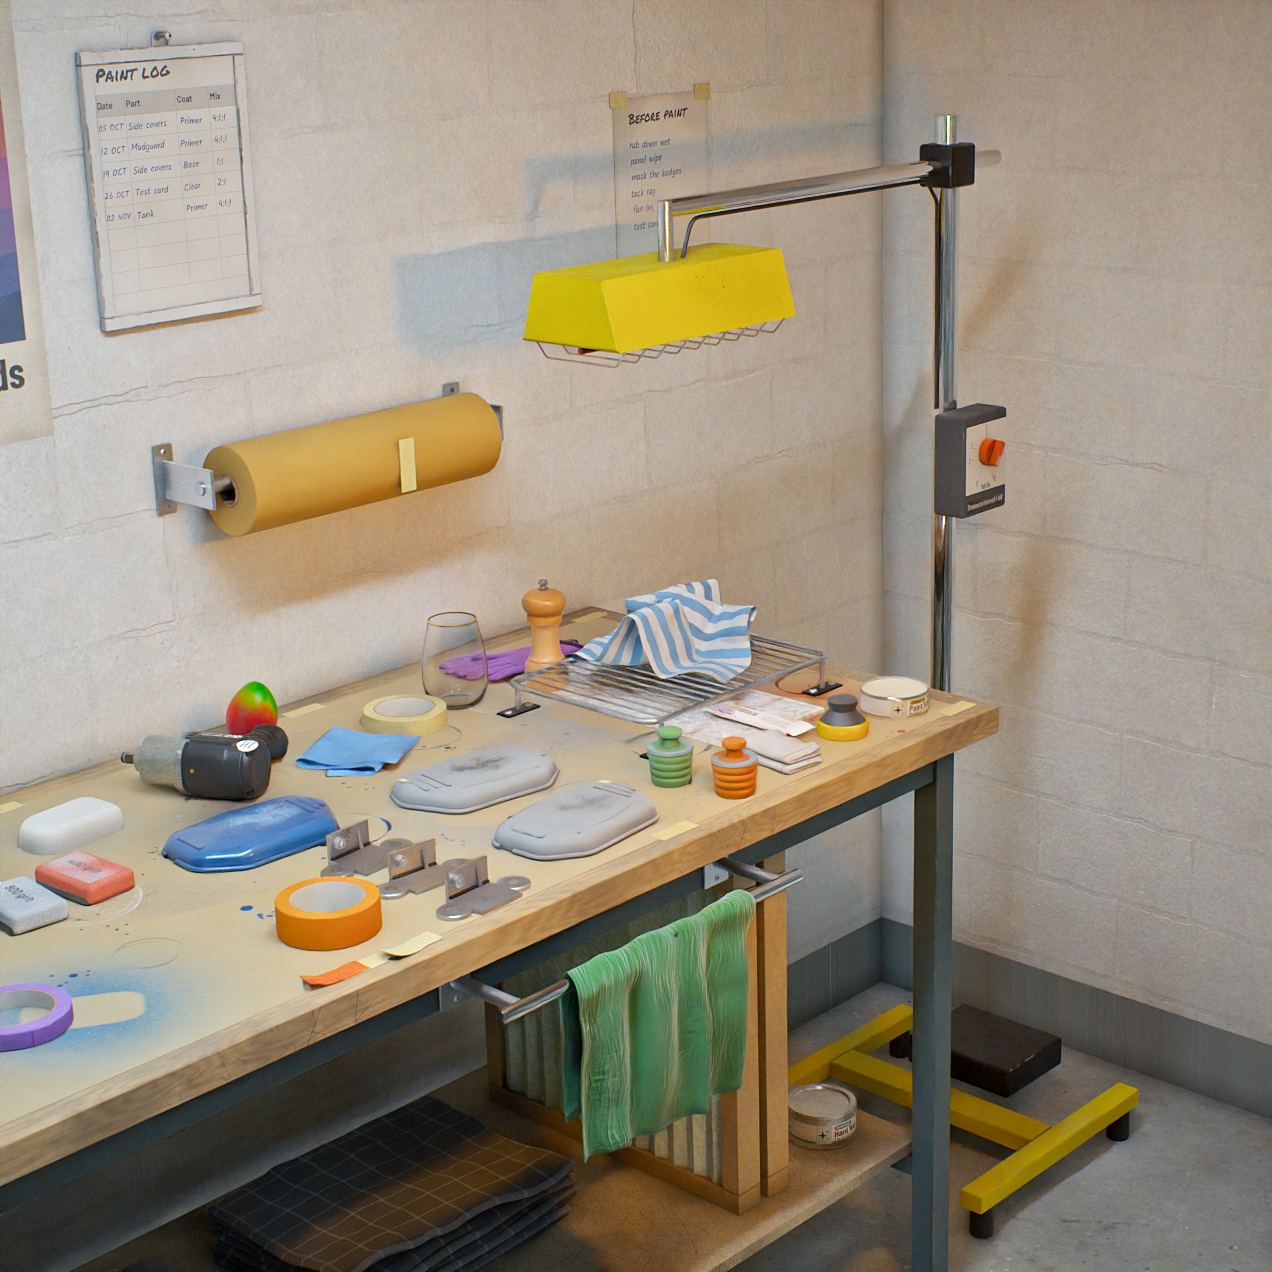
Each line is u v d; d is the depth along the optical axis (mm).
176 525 2931
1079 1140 3581
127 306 2809
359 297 3084
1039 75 3610
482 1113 3341
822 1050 3856
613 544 3537
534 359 3343
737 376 3680
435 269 3174
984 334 3794
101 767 2888
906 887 4189
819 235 3769
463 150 3173
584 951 3165
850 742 2888
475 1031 3502
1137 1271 3339
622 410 3499
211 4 2832
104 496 2844
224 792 2742
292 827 2603
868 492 3989
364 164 3051
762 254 2949
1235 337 3475
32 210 2701
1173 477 3605
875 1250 3414
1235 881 3693
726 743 2704
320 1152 3063
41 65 2676
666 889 2663
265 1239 2879
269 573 3055
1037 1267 3357
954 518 3424
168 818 2710
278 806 2665
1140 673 3730
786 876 2647
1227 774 3659
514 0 3193
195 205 2856
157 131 2796
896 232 3872
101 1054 2136
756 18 3564
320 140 2991
